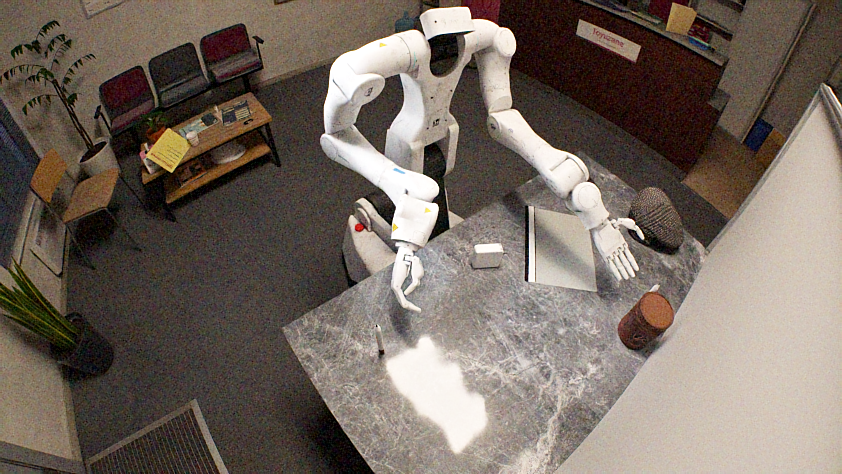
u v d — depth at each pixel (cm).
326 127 91.7
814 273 24.1
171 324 161.5
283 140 267.2
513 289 97.5
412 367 83.1
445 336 88.5
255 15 277.1
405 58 74.4
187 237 201.6
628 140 273.7
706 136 207.6
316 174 238.7
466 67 358.9
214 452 121.6
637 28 210.8
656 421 41.8
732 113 300.8
